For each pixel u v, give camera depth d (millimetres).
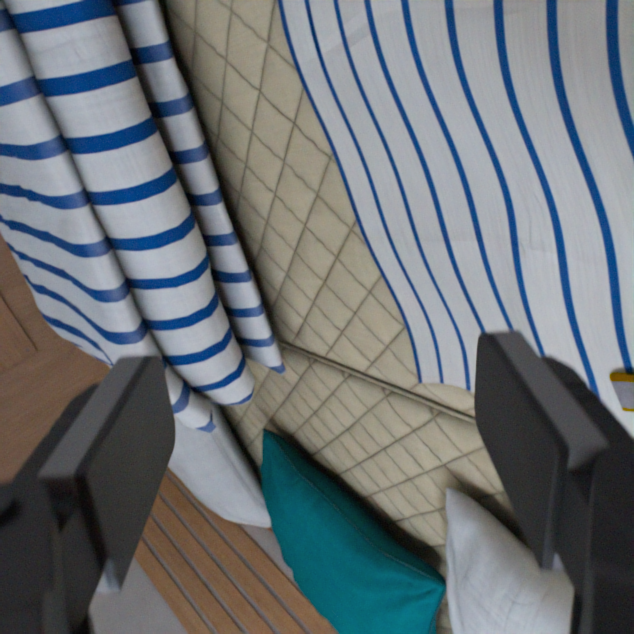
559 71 286
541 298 368
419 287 464
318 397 772
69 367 1799
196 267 574
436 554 756
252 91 502
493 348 95
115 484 82
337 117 427
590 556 53
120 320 568
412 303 482
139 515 91
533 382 84
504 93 315
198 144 561
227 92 532
